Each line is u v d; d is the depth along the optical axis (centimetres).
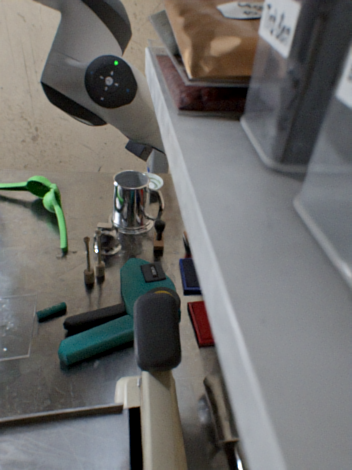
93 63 55.3
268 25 25.7
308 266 18.7
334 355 14.8
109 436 48.9
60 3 59.8
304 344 15.0
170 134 30.6
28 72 148.5
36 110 156.7
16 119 157.8
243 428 14.6
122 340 66.3
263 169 26.2
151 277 75.3
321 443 12.3
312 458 11.9
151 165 134.6
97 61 55.3
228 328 16.1
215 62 31.3
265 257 18.9
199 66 31.2
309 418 12.8
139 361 39.0
